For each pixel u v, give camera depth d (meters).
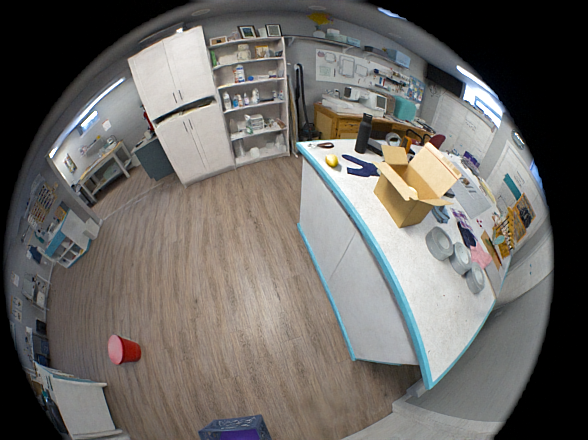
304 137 1.920
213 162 1.906
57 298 1.481
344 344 1.185
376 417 0.873
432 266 0.471
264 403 1.027
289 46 0.852
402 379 0.985
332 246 0.953
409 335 0.452
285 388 1.075
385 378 1.019
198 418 0.951
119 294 1.464
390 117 1.565
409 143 0.645
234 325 1.302
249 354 1.201
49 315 1.282
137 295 1.450
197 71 0.786
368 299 0.707
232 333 1.276
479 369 0.425
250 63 1.029
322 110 1.660
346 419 0.911
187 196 2.009
